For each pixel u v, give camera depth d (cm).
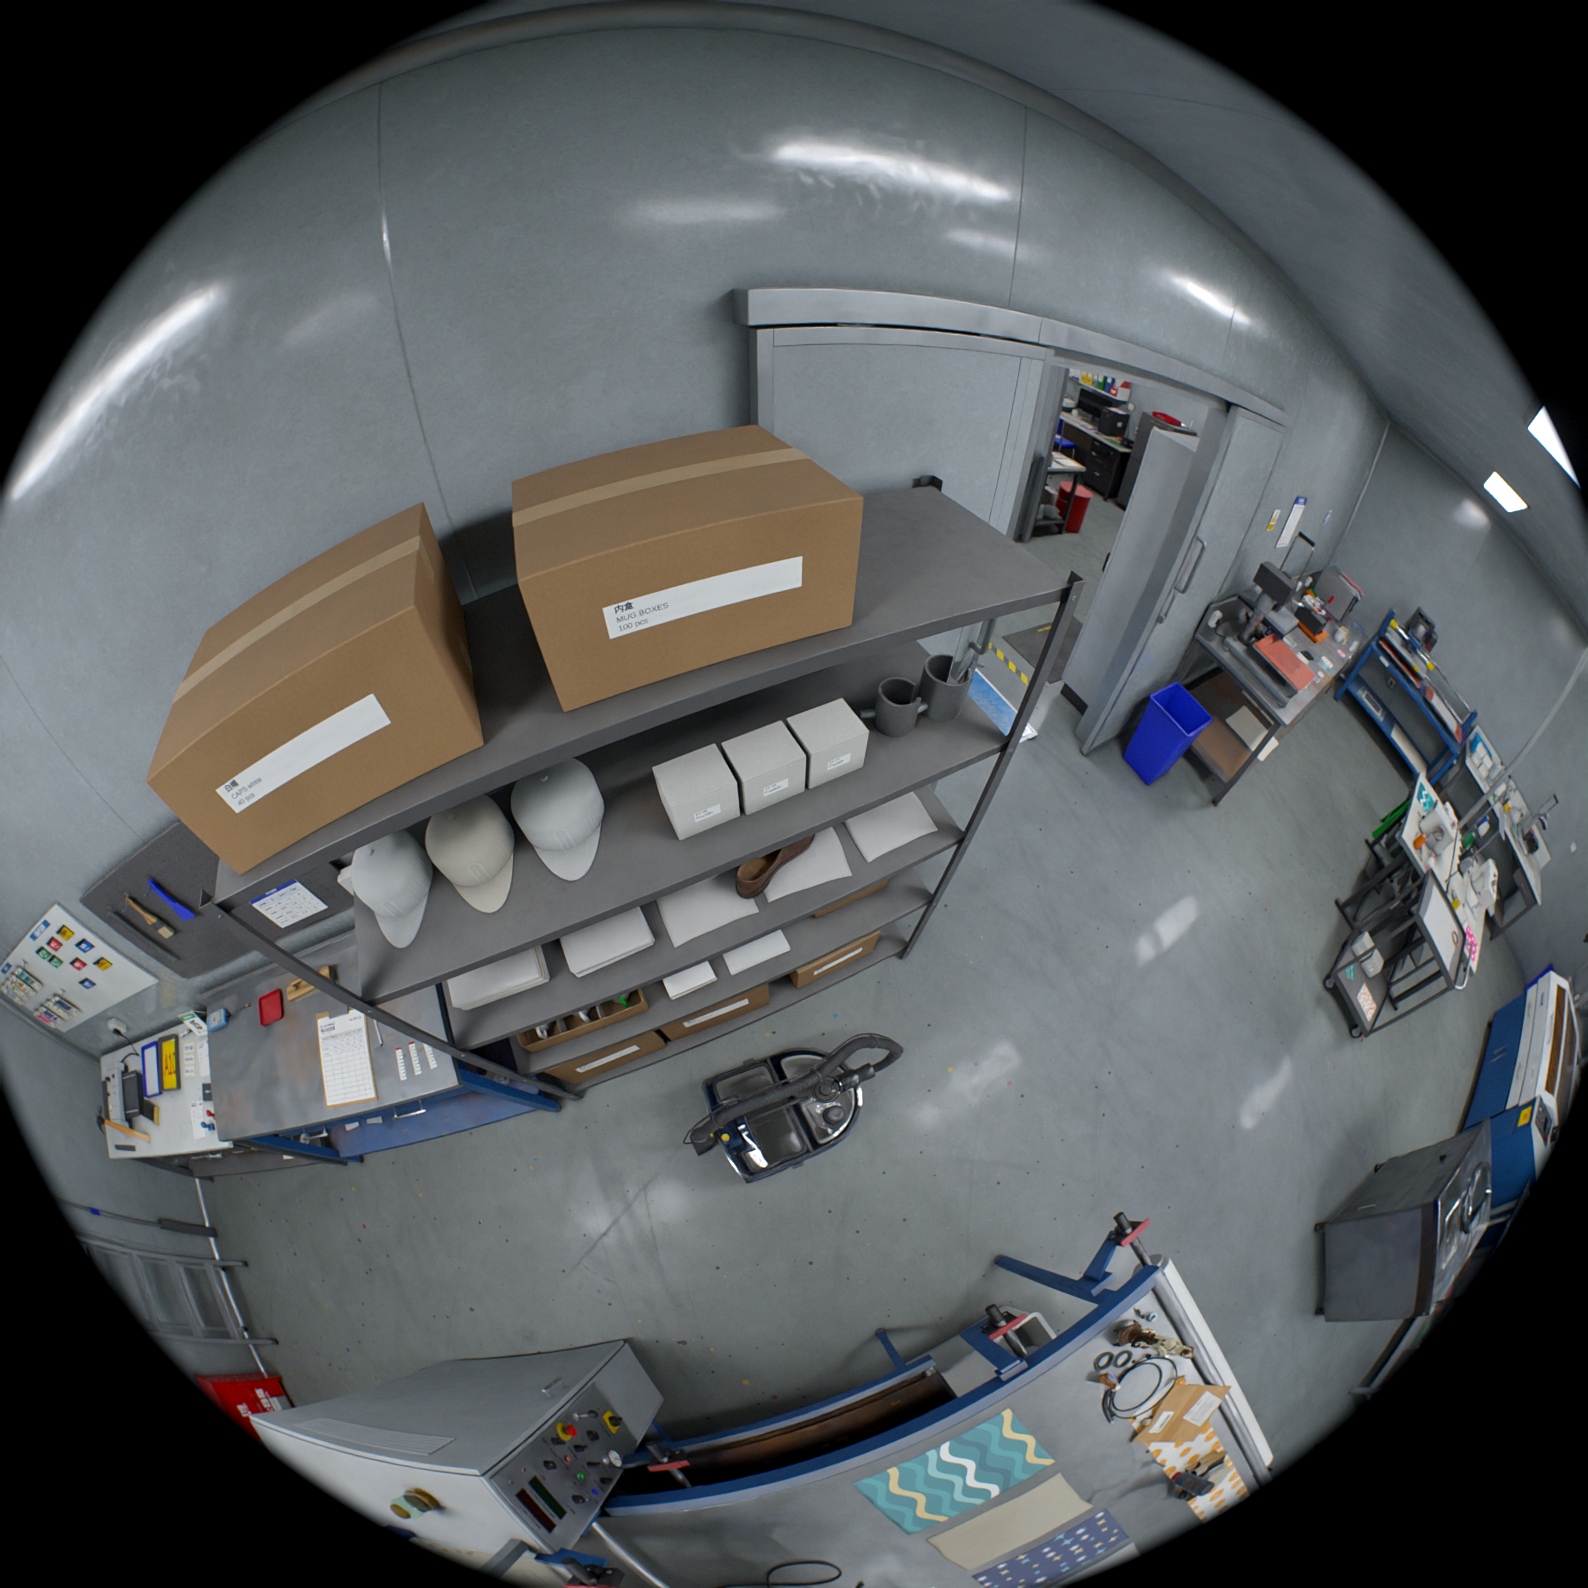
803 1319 137.6
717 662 71.4
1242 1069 182.8
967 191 57.9
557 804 96.4
